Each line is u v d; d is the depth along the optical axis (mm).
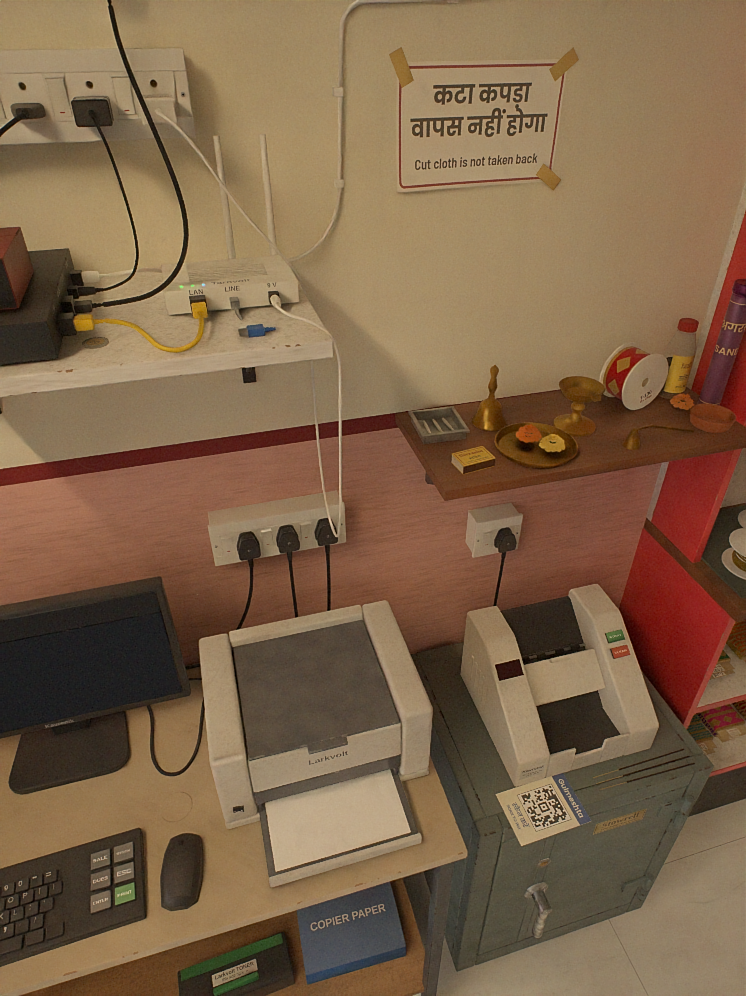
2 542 1061
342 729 1007
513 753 1191
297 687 1070
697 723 1712
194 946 1444
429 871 1599
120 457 1035
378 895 1479
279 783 1018
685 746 1289
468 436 1067
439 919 1173
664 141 993
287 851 1004
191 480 1094
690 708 1429
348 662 1111
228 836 1048
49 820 1069
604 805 1216
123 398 983
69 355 670
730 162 1043
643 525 1483
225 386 1018
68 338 706
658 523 1429
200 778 1127
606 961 1560
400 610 1416
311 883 991
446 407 1109
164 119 719
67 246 850
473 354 1109
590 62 901
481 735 1308
